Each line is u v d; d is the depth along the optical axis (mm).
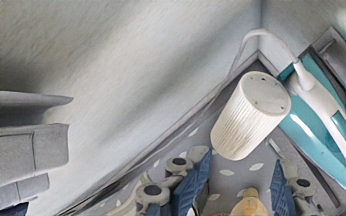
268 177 374
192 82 774
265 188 375
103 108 466
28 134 188
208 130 409
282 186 107
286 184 106
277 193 110
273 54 881
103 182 1328
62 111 357
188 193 103
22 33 181
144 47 375
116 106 505
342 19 275
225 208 400
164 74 541
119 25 282
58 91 305
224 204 401
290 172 112
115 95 455
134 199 464
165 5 310
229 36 618
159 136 1264
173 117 1072
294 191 97
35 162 200
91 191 1318
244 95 258
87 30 248
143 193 89
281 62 859
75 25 227
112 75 380
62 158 240
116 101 483
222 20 489
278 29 597
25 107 209
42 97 208
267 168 374
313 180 354
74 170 691
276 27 599
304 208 82
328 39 361
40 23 189
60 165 238
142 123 784
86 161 701
